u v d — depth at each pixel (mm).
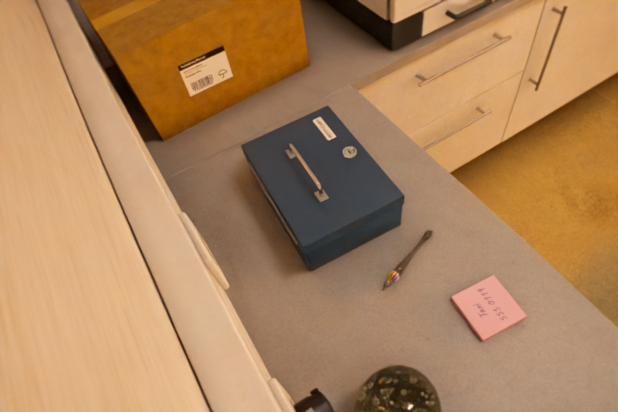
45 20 849
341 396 609
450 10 1001
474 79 1236
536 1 1131
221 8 810
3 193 236
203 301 460
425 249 718
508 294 648
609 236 1465
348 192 693
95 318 265
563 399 567
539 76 1357
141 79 819
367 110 916
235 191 841
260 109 962
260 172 741
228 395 403
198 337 438
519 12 1126
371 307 675
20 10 644
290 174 730
